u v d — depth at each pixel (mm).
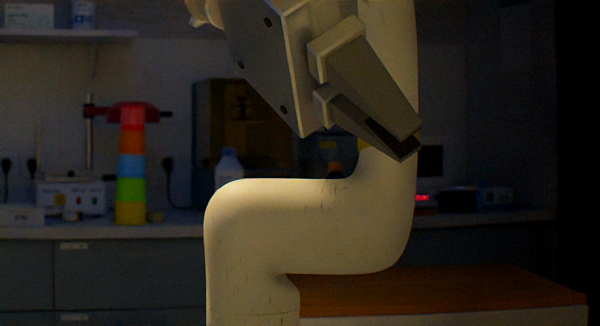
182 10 3428
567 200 2856
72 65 3353
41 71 3334
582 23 2869
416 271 2493
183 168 3393
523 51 3178
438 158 3225
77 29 3214
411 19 797
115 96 3370
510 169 3251
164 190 3357
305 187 778
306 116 571
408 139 510
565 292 2029
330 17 510
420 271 2490
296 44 519
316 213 757
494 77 3380
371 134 520
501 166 3315
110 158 3354
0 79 3310
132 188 2759
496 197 3133
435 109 3565
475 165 3507
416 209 3050
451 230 2887
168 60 3408
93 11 3237
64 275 2688
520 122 3193
